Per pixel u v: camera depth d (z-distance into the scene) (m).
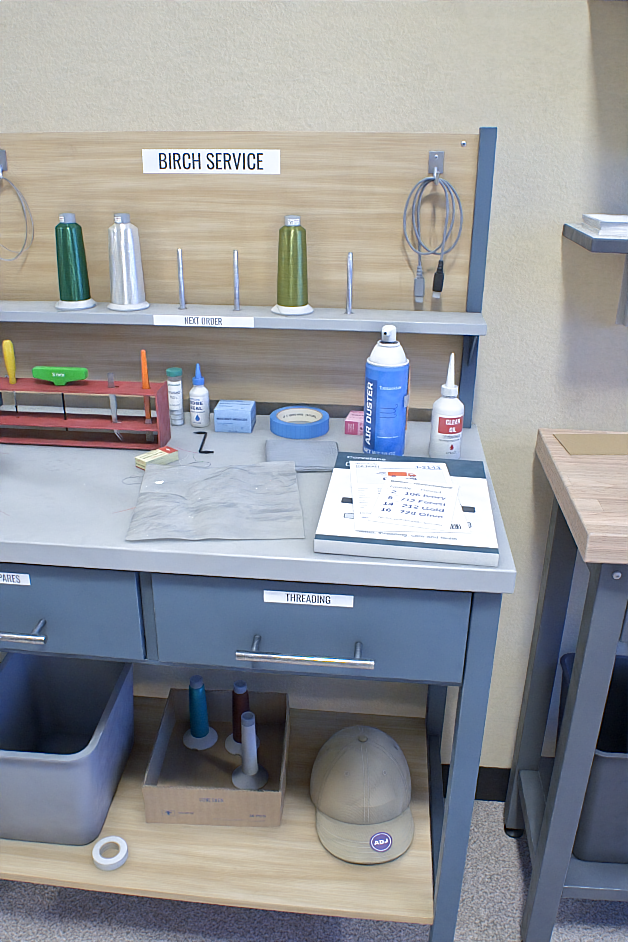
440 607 0.931
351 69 1.162
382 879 1.229
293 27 1.146
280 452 1.193
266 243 1.240
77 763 1.189
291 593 0.944
